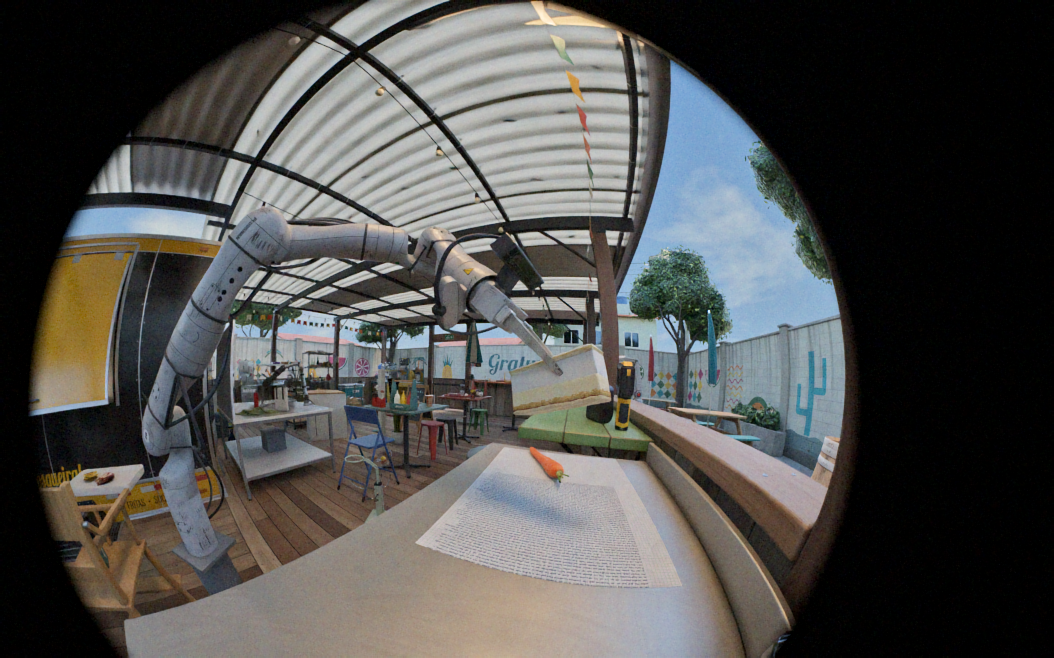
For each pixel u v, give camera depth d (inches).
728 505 5.01
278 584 5.22
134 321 23.38
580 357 8.93
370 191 58.57
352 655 3.41
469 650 3.95
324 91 13.61
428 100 22.04
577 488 13.74
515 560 7.83
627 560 6.41
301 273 129.06
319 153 35.12
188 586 17.40
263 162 29.55
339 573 6.63
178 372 7.96
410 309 239.16
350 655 3.39
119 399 21.49
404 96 20.58
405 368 293.73
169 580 9.90
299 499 66.45
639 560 6.15
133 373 25.99
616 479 14.32
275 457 78.56
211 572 9.74
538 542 8.84
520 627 4.61
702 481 8.19
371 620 4.82
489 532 9.89
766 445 61.31
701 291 139.09
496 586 6.52
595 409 27.21
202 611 2.48
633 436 19.31
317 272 130.06
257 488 66.85
